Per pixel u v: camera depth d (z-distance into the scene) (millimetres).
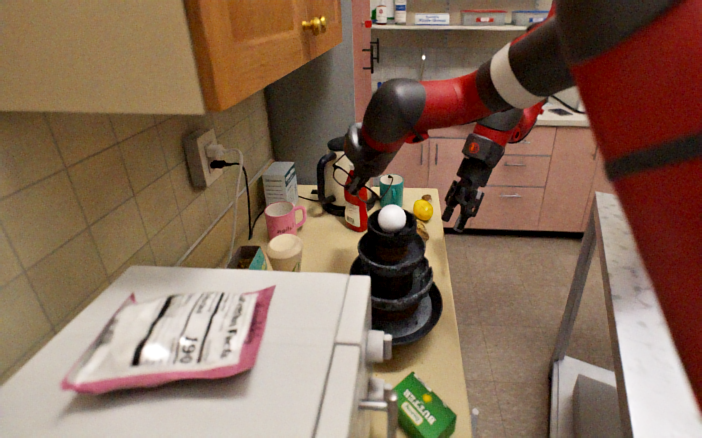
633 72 197
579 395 1284
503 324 1871
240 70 432
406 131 586
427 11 2509
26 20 359
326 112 1258
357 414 396
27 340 470
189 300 409
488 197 2387
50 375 369
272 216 963
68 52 370
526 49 461
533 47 450
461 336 1803
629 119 201
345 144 665
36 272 480
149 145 684
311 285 489
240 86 434
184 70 371
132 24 355
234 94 418
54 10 354
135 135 648
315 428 332
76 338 410
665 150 184
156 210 708
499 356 1702
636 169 199
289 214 980
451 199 887
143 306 395
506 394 1537
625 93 202
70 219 527
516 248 2451
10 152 445
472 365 1659
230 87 408
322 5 829
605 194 1239
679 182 180
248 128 1108
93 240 566
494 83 519
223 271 513
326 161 1054
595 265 2297
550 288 2109
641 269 891
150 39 360
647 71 191
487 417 1451
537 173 2301
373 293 682
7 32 365
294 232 1017
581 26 223
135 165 650
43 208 487
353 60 1192
